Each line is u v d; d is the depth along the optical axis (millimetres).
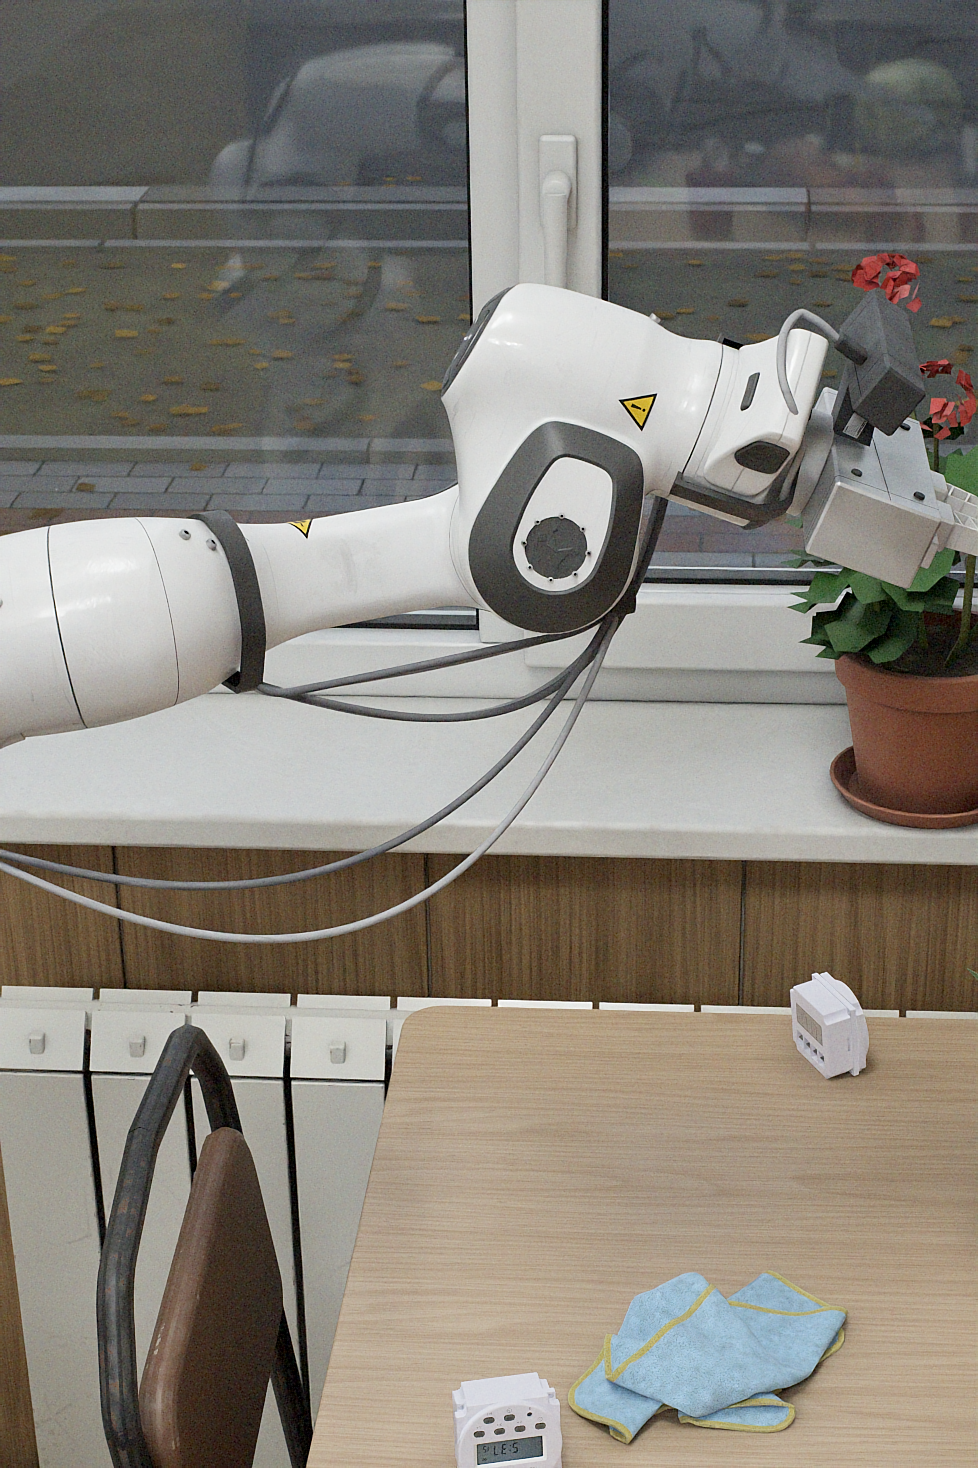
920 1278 1623
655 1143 1766
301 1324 2203
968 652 1923
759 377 1324
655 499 1440
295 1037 2011
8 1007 2044
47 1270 2107
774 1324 1574
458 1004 2028
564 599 1338
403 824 1935
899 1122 1784
